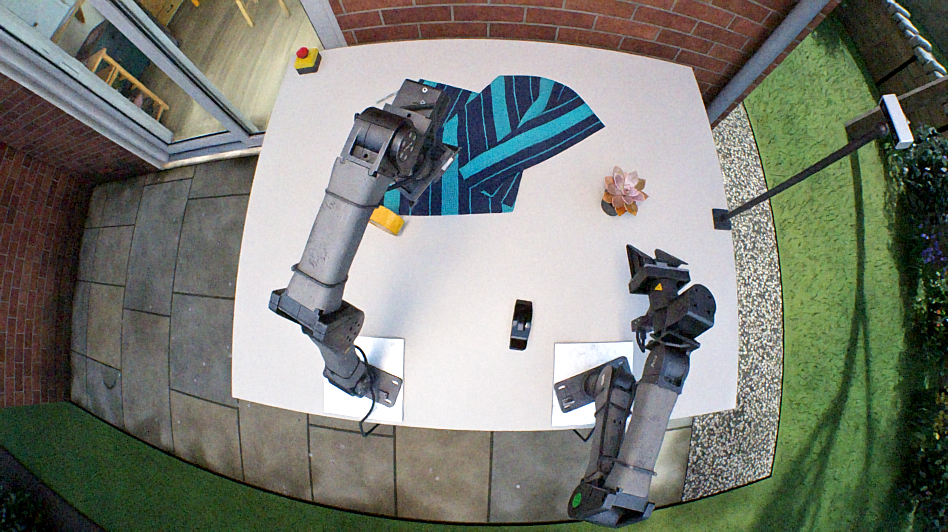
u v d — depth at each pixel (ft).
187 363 5.161
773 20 2.204
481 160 2.862
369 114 1.172
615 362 2.508
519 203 2.831
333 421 4.987
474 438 4.918
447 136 2.913
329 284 1.238
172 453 4.796
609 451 1.685
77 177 5.407
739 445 4.679
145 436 4.841
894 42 5.063
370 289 2.726
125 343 5.231
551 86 3.033
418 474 4.816
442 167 1.810
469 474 4.806
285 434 4.937
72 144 3.990
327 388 2.544
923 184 4.287
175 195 5.825
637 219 2.789
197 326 5.294
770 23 2.259
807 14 1.757
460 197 2.840
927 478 3.135
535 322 2.655
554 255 2.747
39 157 3.993
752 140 5.796
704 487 4.568
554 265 2.732
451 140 2.936
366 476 4.809
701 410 2.467
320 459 4.861
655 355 1.667
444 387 2.577
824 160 1.430
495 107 2.988
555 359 2.558
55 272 4.877
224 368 5.148
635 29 2.965
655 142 2.927
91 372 5.085
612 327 2.631
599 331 2.628
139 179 5.975
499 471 4.807
